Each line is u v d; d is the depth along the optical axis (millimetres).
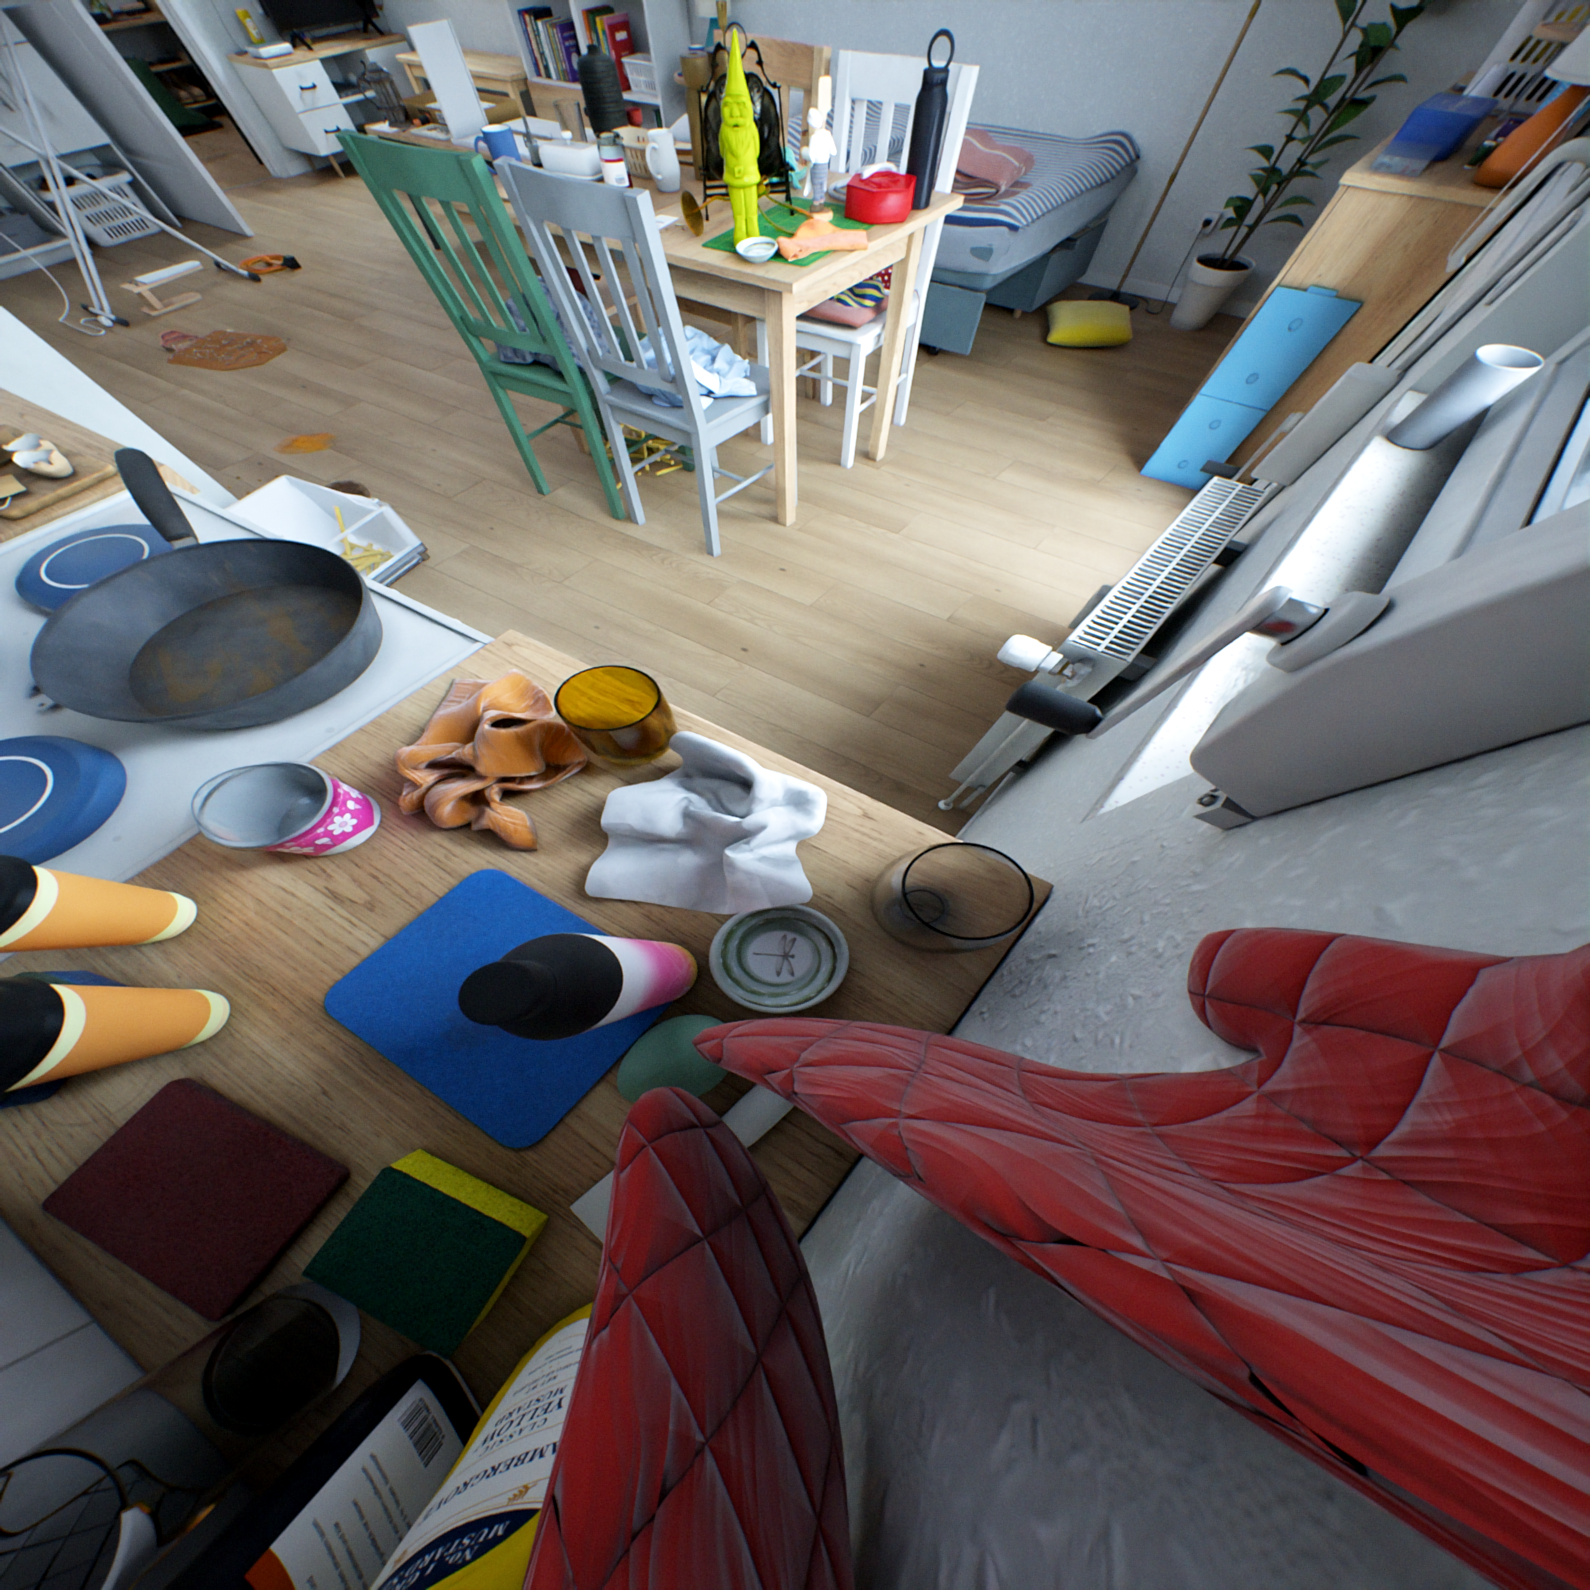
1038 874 460
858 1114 98
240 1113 321
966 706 1536
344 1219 278
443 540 1865
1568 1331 54
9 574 552
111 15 3448
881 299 1592
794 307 1268
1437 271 1347
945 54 2286
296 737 460
